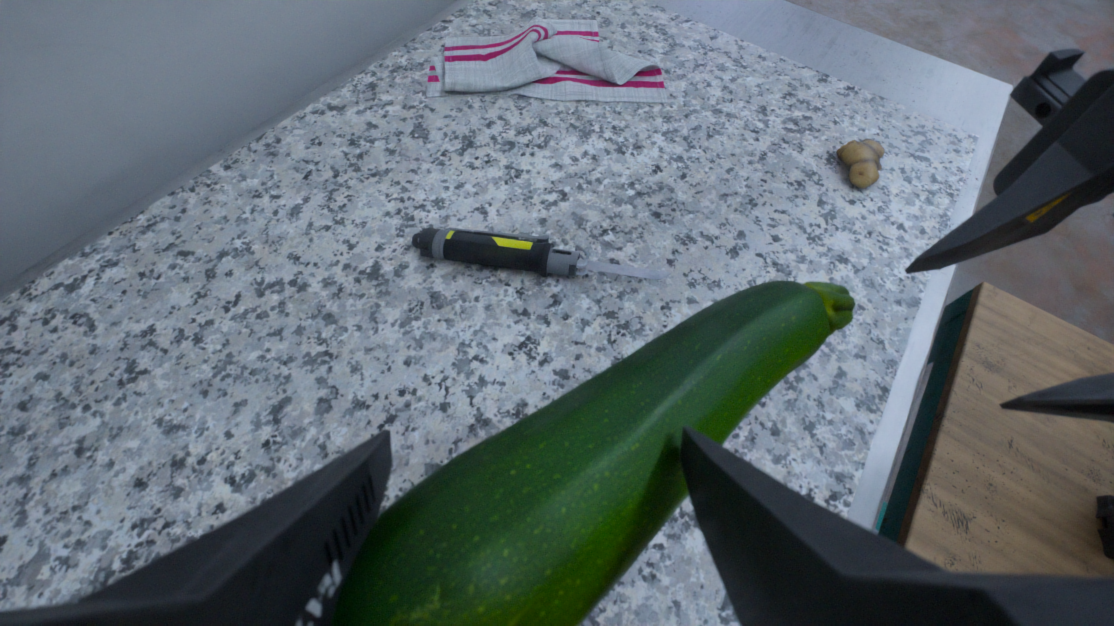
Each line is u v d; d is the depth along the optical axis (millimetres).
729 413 140
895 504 452
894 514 445
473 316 407
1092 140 150
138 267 417
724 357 145
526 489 106
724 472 98
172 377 368
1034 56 2167
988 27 2277
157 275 414
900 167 526
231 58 492
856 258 458
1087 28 2313
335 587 91
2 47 358
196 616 60
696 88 581
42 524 314
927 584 54
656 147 524
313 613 85
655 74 586
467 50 585
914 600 56
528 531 100
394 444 350
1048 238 1607
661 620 302
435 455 348
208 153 521
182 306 400
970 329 513
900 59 634
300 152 497
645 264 443
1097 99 152
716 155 522
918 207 496
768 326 157
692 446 114
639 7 668
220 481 332
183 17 440
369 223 453
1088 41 2253
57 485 326
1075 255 1574
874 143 511
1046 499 425
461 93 554
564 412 128
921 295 439
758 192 497
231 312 399
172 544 312
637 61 576
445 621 90
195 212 451
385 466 114
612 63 585
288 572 77
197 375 370
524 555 98
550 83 568
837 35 657
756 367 149
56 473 330
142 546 310
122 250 425
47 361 371
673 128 542
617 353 396
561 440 118
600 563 107
